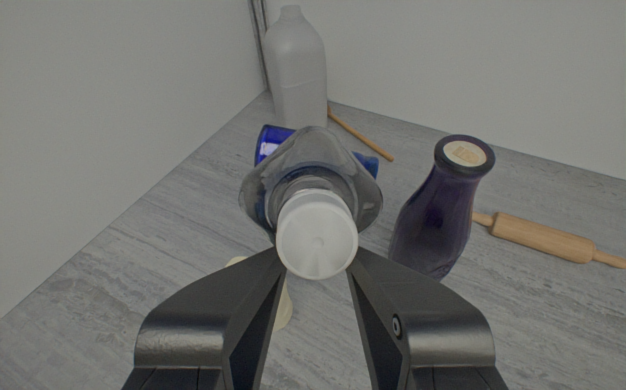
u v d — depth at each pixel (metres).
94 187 0.507
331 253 0.107
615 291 0.445
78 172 0.476
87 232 0.523
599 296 0.441
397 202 0.566
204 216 0.560
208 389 0.061
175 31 0.541
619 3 0.423
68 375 0.399
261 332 0.105
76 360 0.410
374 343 0.102
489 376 0.064
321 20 0.647
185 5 0.541
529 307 0.435
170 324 0.067
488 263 0.481
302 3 0.641
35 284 0.476
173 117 0.599
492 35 0.520
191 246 0.520
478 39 0.534
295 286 0.467
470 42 0.543
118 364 0.405
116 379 0.394
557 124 0.569
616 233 0.508
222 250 0.512
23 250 0.445
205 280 0.089
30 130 0.404
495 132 0.637
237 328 0.074
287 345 0.413
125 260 0.507
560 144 0.592
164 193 0.600
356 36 0.635
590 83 0.502
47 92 0.407
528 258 0.484
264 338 0.103
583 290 0.448
